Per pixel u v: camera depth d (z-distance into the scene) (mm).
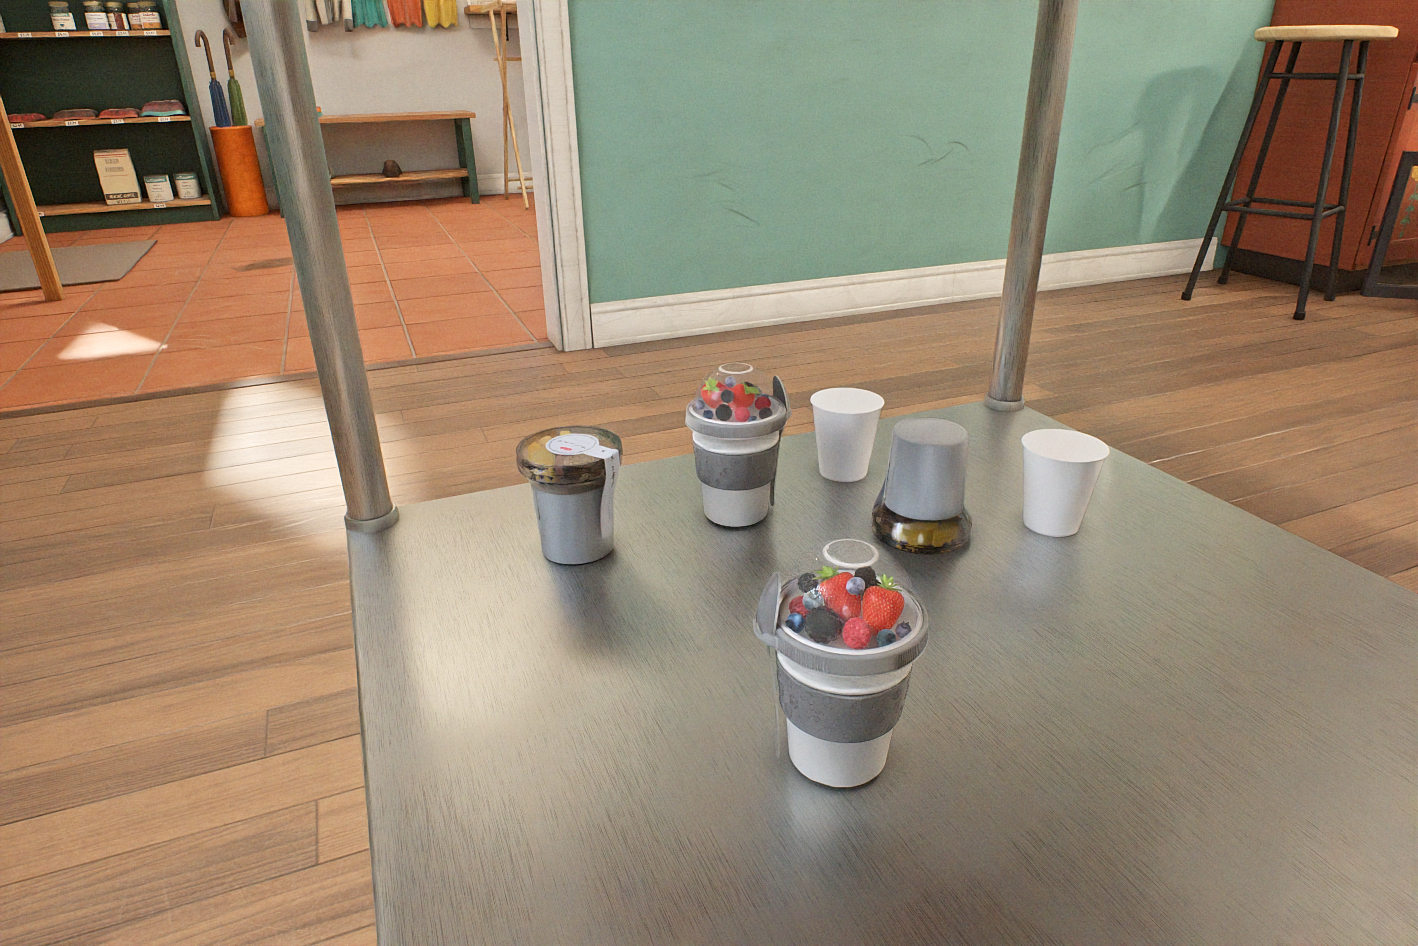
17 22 3764
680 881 457
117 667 1021
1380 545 1251
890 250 2420
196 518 1364
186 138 4187
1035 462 762
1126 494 861
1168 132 2647
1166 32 2496
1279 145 2677
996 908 439
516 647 644
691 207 2142
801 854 472
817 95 2155
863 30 2135
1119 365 2011
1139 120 2584
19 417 1779
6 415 1782
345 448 772
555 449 726
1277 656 623
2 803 828
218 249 3466
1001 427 1023
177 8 3990
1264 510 1354
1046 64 907
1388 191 2441
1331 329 2275
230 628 1093
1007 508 837
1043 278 2662
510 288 2772
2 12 3730
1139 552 759
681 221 2147
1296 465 1504
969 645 640
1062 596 698
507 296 2674
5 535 1318
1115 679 603
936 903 443
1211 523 805
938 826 488
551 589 715
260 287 2835
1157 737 550
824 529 803
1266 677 602
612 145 2007
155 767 873
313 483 1477
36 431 1707
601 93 1952
